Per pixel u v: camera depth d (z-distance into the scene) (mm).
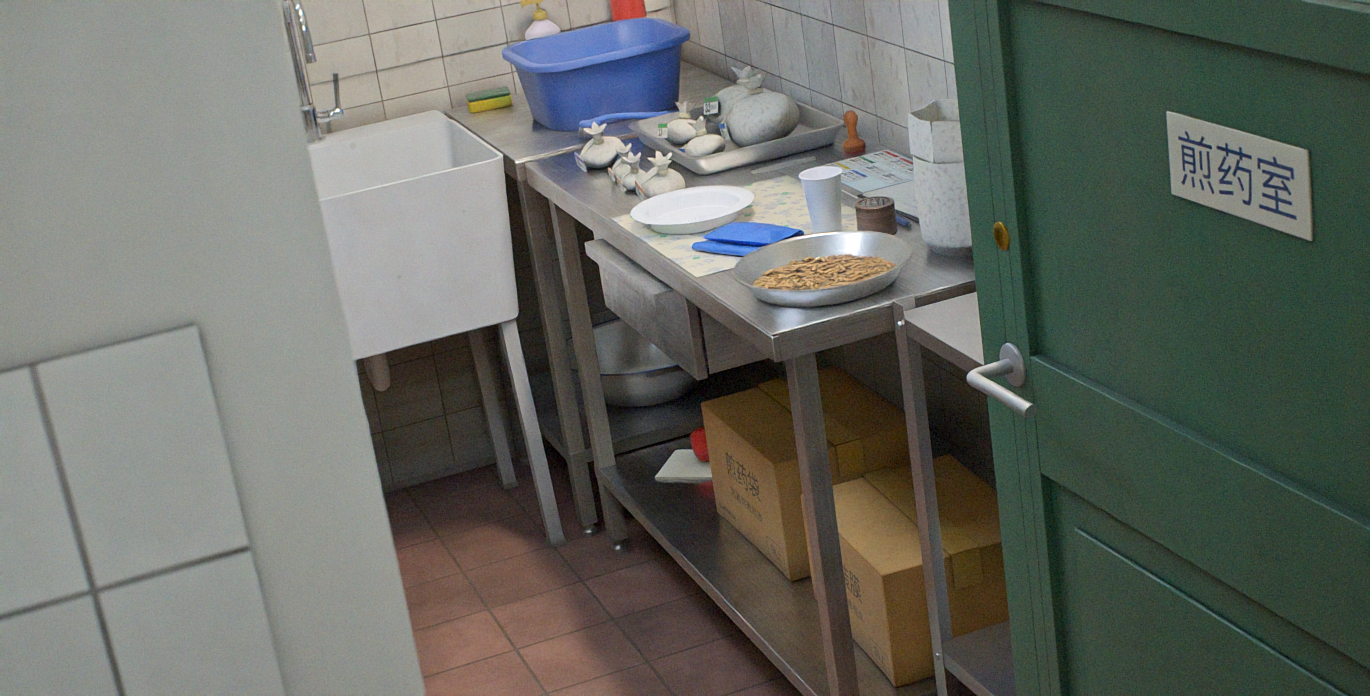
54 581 839
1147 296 2008
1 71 782
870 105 3790
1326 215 1718
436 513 4620
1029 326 2228
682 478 4104
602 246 3602
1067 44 2023
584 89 4170
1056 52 2046
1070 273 2134
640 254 3431
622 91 4203
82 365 818
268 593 880
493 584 4239
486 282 4123
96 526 839
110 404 827
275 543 875
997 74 2142
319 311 853
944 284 3009
